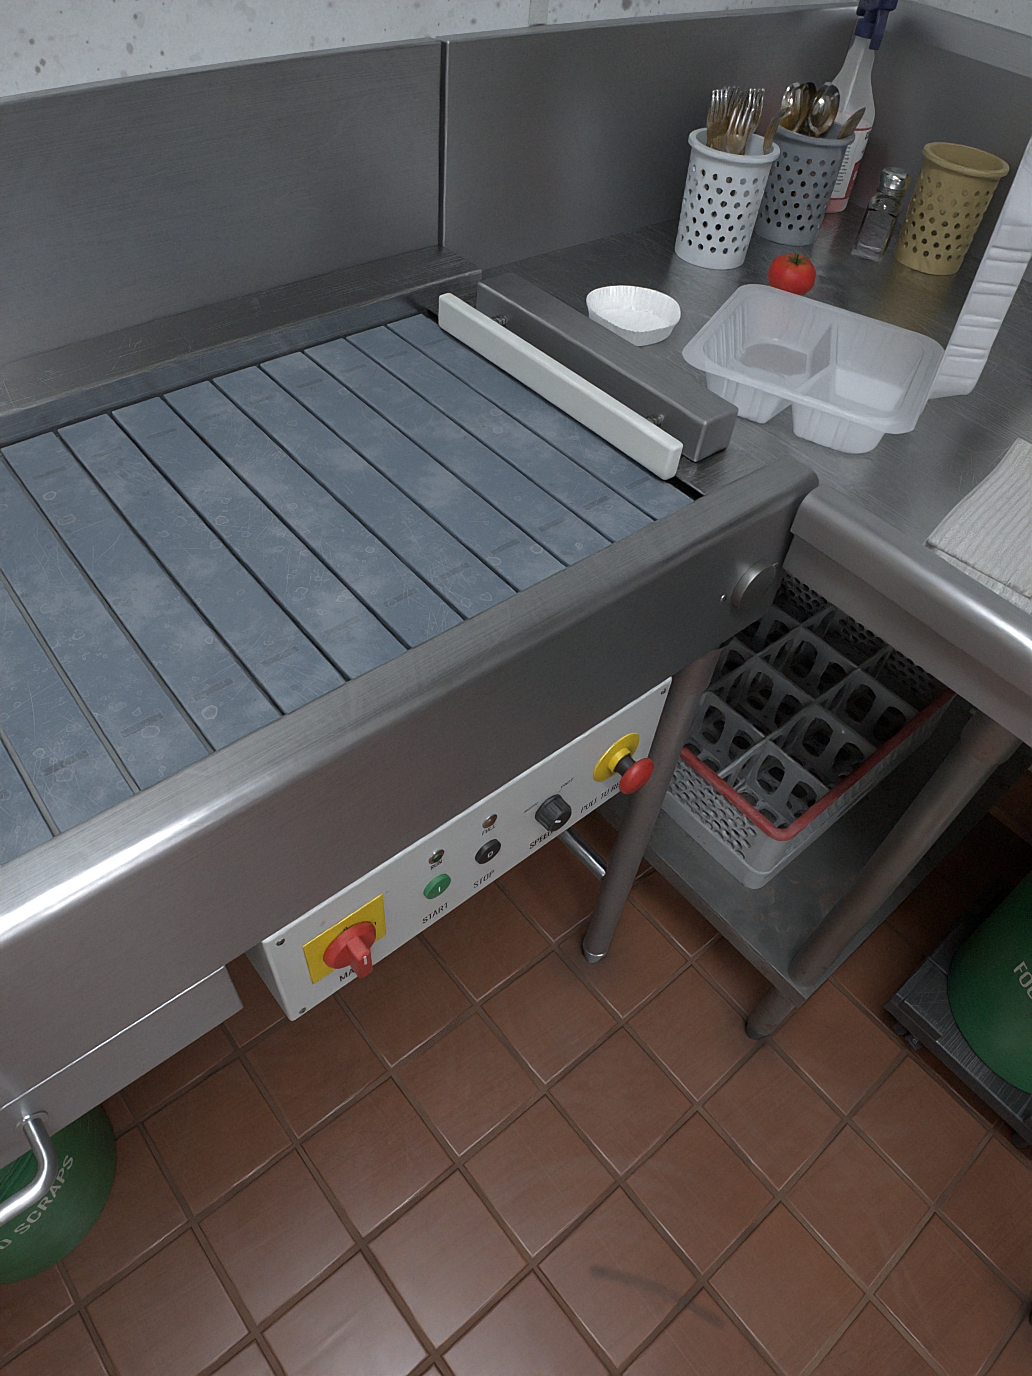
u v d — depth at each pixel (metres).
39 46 0.648
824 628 1.541
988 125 1.130
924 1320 1.105
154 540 0.662
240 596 0.629
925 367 0.984
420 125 0.883
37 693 0.557
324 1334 1.054
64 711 0.550
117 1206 1.127
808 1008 1.384
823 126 1.130
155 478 0.712
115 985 0.515
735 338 0.989
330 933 0.656
